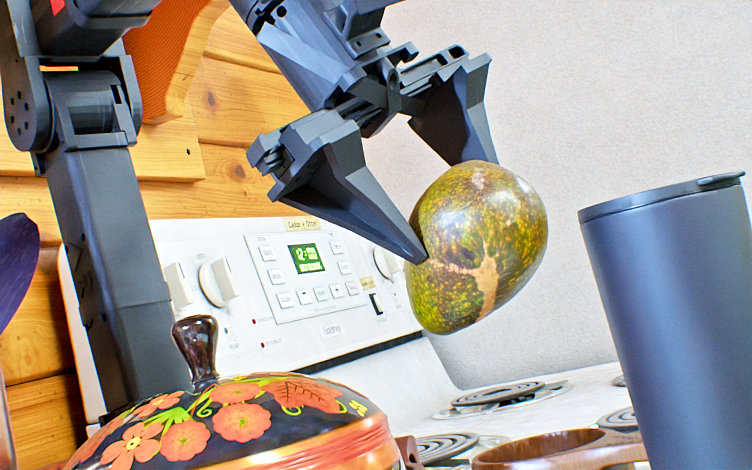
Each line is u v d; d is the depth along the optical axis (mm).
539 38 1604
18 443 946
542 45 1602
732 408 493
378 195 521
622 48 1553
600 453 614
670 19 1524
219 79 1449
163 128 1253
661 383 505
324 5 545
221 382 556
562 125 1591
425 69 598
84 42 740
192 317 576
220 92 1442
